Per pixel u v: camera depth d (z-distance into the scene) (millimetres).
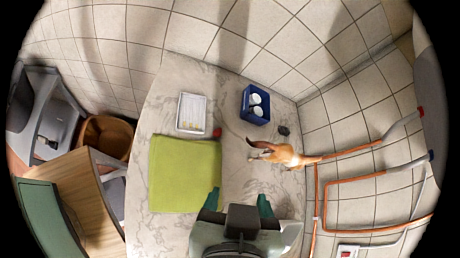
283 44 349
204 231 104
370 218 191
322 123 482
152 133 291
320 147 470
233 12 269
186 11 262
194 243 93
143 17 253
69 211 131
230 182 343
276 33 317
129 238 180
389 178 180
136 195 229
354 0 125
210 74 434
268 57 408
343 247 216
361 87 323
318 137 489
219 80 443
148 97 312
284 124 529
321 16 224
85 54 300
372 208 201
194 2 238
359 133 323
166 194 256
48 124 430
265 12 259
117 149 892
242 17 282
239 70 479
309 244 351
